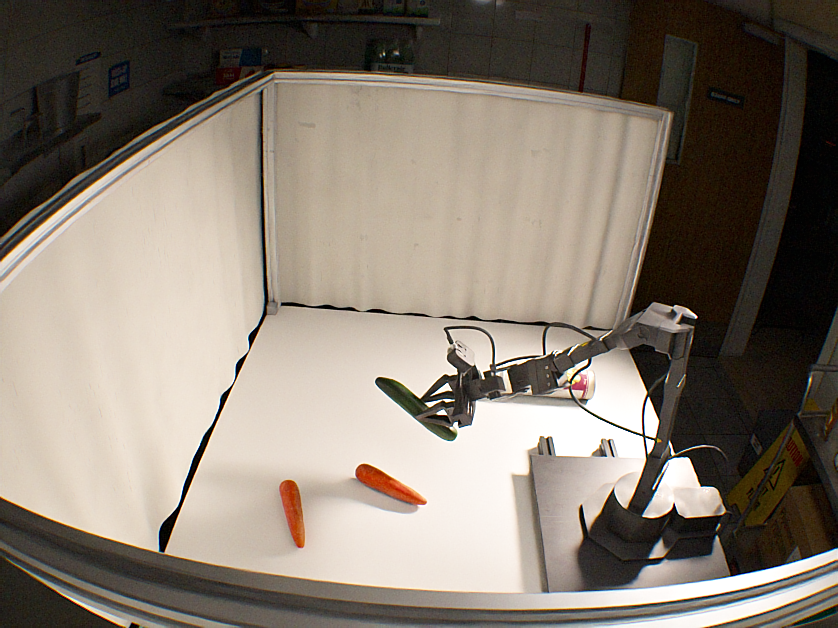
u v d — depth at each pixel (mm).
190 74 2784
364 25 2678
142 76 2341
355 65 2786
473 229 1641
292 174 1581
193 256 1115
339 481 1188
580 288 1728
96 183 637
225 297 1348
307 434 1300
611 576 970
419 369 1545
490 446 1314
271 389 1424
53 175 1770
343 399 1417
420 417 1173
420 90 1452
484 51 2732
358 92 1460
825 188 4753
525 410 1431
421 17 2448
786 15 2245
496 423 1383
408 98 1460
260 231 1624
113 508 814
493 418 1398
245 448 1241
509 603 225
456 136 1508
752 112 2600
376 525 1097
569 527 1074
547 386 1058
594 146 1509
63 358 666
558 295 1740
